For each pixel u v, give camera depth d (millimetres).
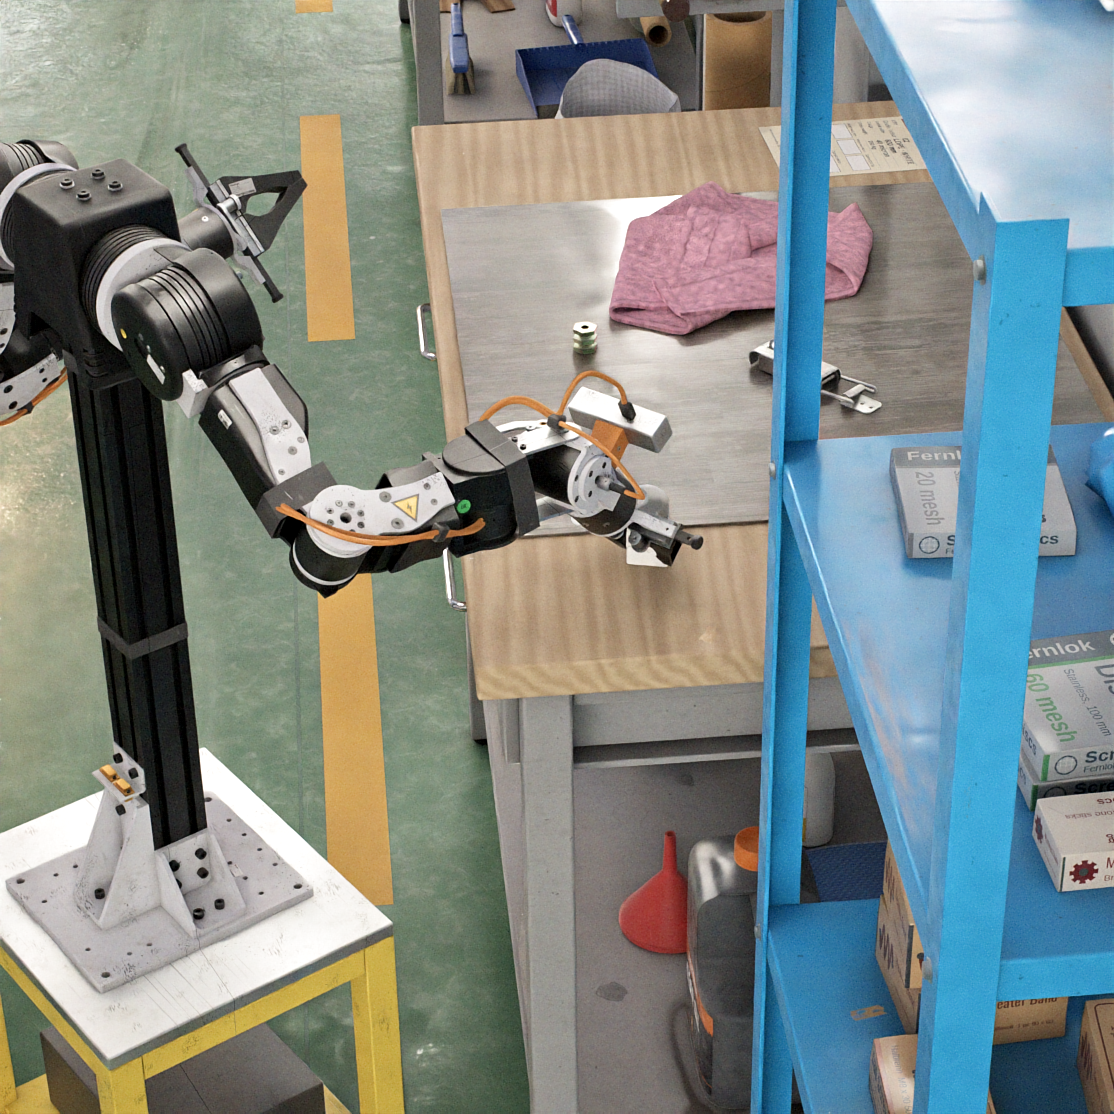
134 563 2529
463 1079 3200
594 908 3159
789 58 2003
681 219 3002
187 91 5632
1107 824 1740
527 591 2464
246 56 5781
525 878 2551
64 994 2632
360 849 3558
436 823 3601
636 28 5334
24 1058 3244
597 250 3023
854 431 2683
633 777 3364
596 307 2911
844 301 2911
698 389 2759
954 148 1525
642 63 5216
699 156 3231
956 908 1646
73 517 4255
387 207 5156
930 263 2981
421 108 4947
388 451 4404
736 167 3203
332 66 5727
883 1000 2357
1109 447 2103
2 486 4337
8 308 2531
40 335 2603
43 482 4345
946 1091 1727
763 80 3942
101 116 5535
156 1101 2823
